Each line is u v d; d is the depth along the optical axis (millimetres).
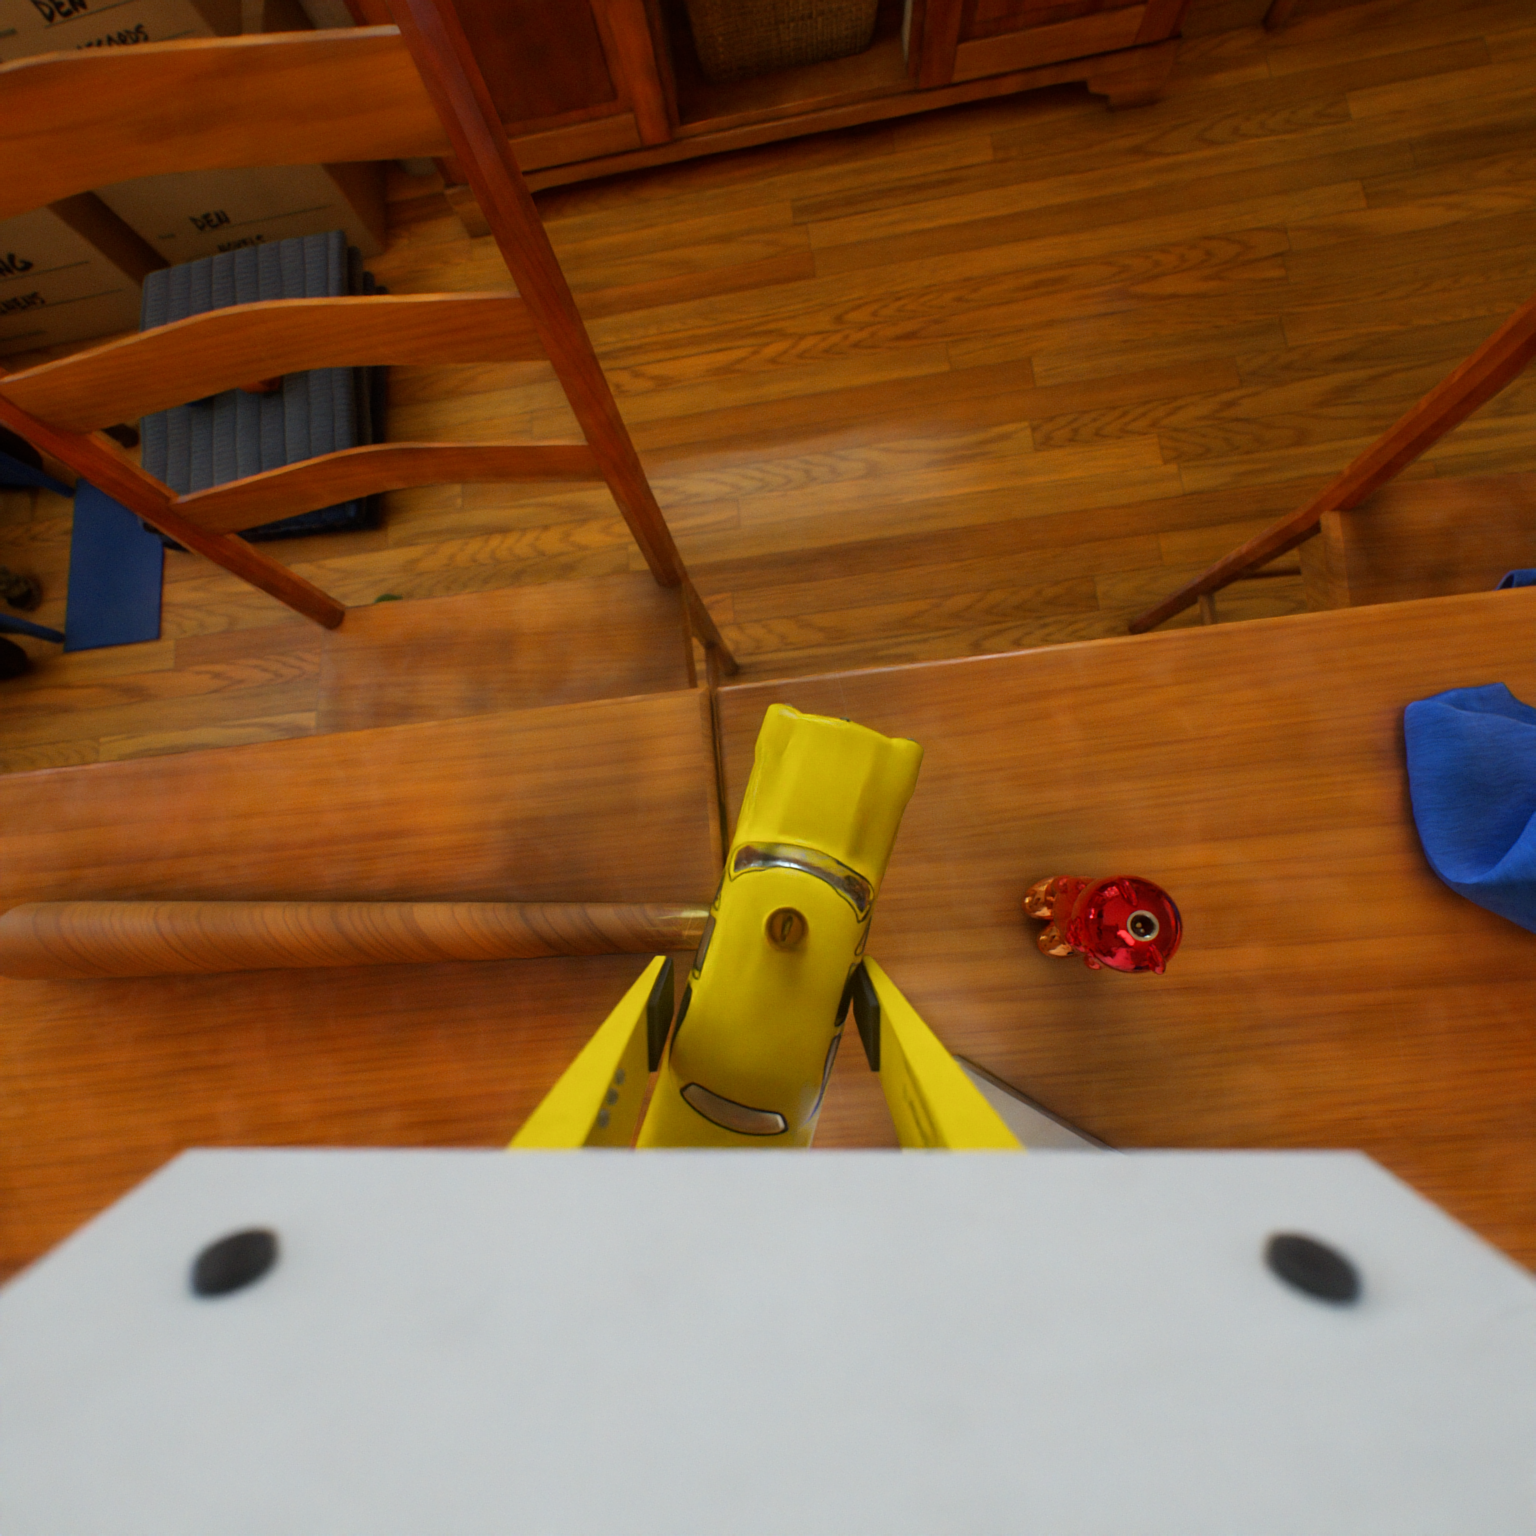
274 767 411
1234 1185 67
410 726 406
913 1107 121
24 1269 382
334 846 399
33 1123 395
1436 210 1152
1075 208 1231
